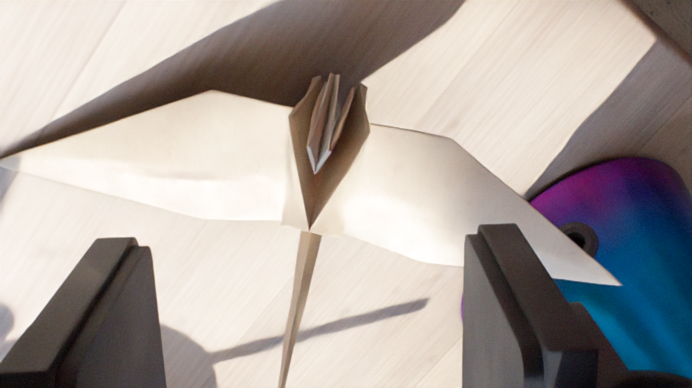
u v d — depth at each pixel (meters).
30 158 0.178
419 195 0.186
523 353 0.083
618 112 0.254
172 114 0.179
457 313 0.289
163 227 0.209
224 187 0.190
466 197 0.183
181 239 0.214
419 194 0.186
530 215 0.181
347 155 0.183
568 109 0.243
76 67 0.171
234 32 0.181
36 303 0.208
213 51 0.182
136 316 0.106
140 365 0.107
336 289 0.253
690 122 0.273
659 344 0.234
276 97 0.197
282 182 0.188
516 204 0.181
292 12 0.184
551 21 0.218
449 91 0.219
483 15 0.207
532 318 0.087
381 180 0.187
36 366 0.079
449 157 0.182
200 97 0.179
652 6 1.335
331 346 0.271
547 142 0.249
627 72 0.243
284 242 0.231
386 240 0.201
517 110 0.235
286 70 0.193
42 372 0.078
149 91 0.182
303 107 0.186
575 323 0.085
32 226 0.193
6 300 0.204
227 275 0.230
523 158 0.249
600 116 0.251
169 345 0.239
